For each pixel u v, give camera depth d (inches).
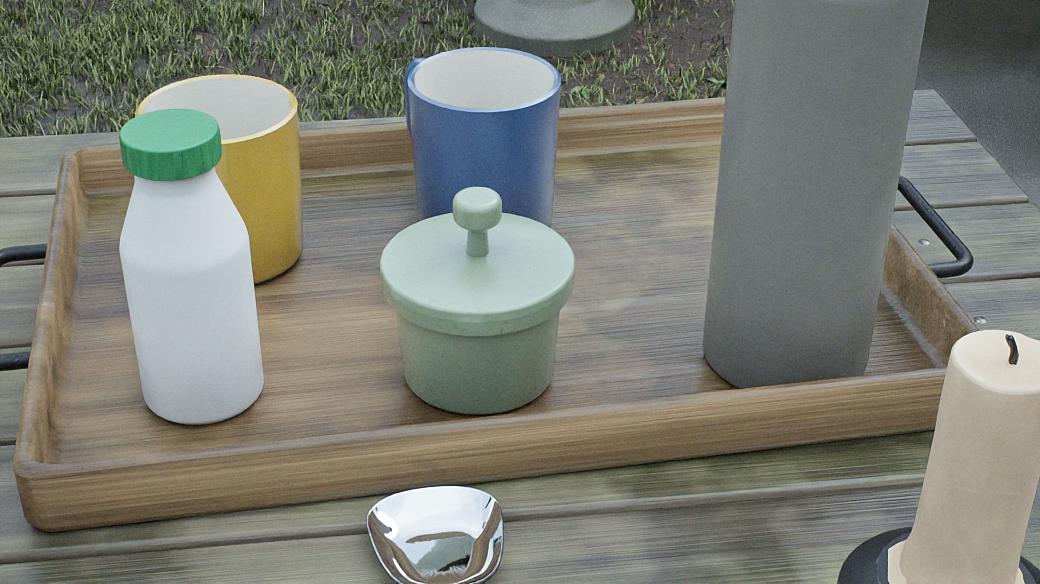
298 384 27.37
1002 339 15.41
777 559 23.88
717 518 24.71
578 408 24.98
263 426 26.29
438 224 27.18
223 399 26.01
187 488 24.15
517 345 25.72
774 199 24.78
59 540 24.16
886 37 23.09
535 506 24.95
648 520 24.66
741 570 23.66
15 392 27.60
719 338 27.10
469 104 32.50
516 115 29.51
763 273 25.61
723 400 25.29
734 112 24.82
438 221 27.32
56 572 23.53
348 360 28.03
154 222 24.23
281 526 24.48
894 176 25.05
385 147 34.29
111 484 23.82
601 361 28.05
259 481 24.34
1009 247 32.29
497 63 32.02
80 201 32.82
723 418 25.47
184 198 24.15
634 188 33.87
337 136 33.91
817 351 26.23
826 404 25.74
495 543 23.69
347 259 31.15
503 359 25.78
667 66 111.53
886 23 22.94
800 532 24.43
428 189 30.98
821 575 23.57
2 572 23.53
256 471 24.22
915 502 25.08
